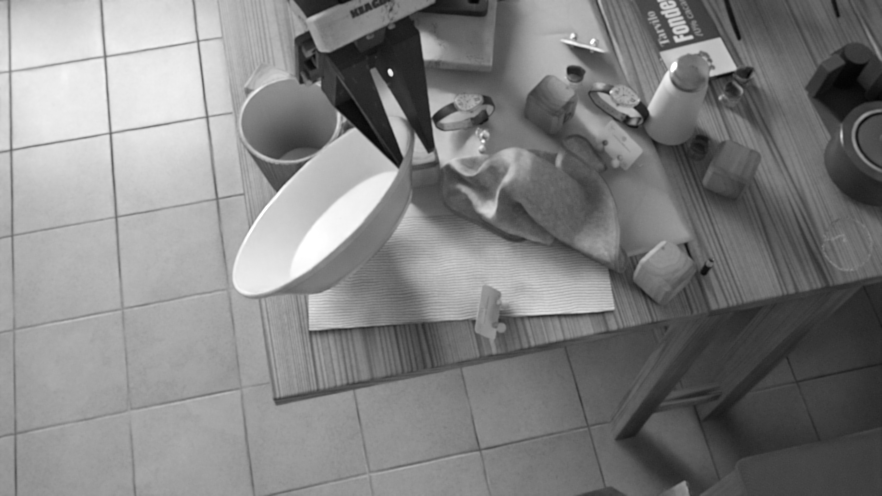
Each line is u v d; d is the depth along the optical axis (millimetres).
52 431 1621
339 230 781
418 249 954
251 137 922
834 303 1149
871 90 1030
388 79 744
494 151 1010
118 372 1670
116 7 2032
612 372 1685
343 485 1589
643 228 971
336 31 640
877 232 973
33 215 1805
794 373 1690
